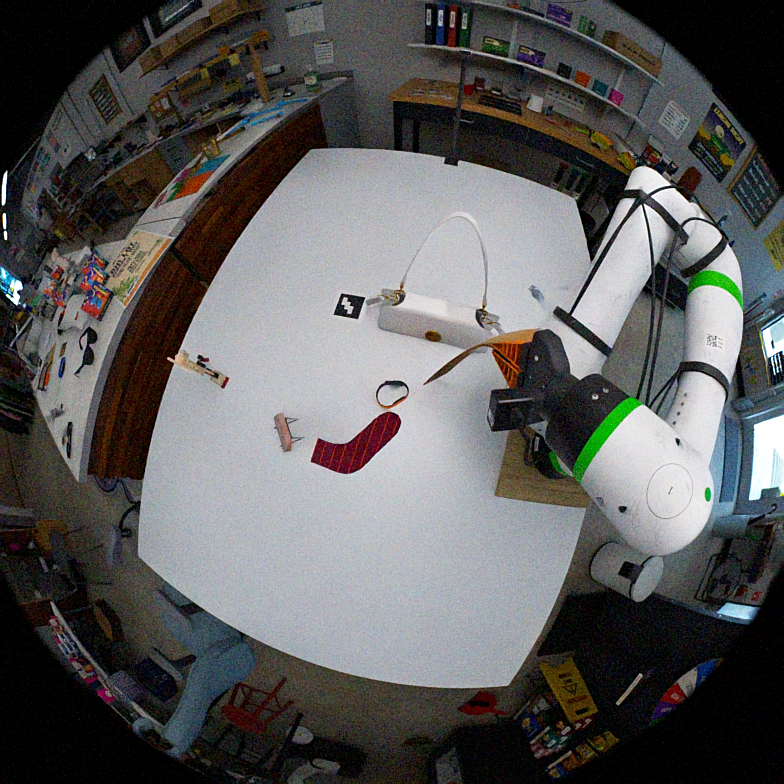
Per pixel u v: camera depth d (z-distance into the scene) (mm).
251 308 725
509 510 556
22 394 1112
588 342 318
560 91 744
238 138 797
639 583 623
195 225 732
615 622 727
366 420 627
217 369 676
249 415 638
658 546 102
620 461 157
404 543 546
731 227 572
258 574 522
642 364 1358
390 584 517
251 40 468
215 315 727
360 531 557
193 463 604
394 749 574
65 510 1090
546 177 1469
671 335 1414
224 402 649
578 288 335
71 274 653
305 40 702
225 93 1074
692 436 168
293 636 467
